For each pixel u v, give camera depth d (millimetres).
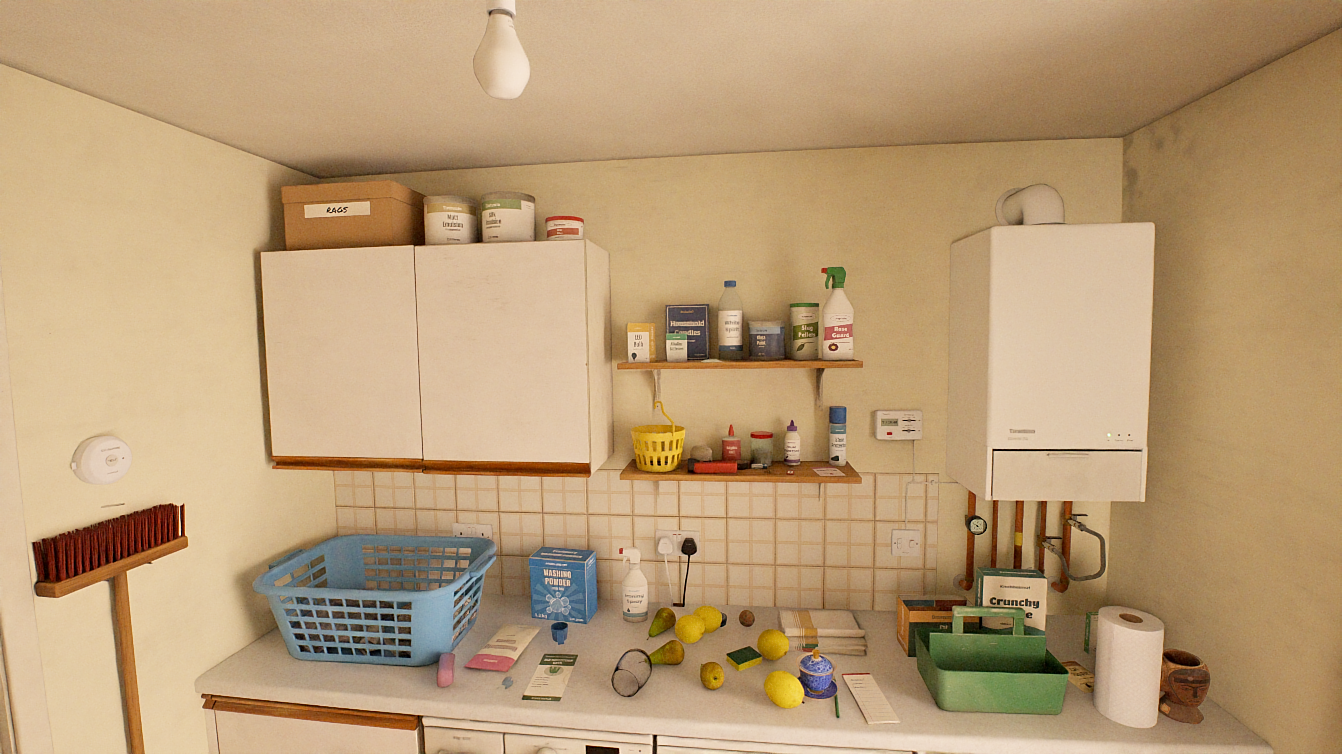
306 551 1769
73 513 1210
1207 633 1349
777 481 1641
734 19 1015
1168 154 1472
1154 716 1248
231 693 1470
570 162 1860
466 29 1031
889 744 1261
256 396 1709
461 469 1656
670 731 1323
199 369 1521
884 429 1768
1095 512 1734
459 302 1608
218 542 1571
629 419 1897
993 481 1481
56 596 1123
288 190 1696
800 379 1819
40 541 1146
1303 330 1110
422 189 1932
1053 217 1510
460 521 1991
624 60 1165
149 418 1383
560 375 1586
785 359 1760
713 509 1876
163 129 1416
